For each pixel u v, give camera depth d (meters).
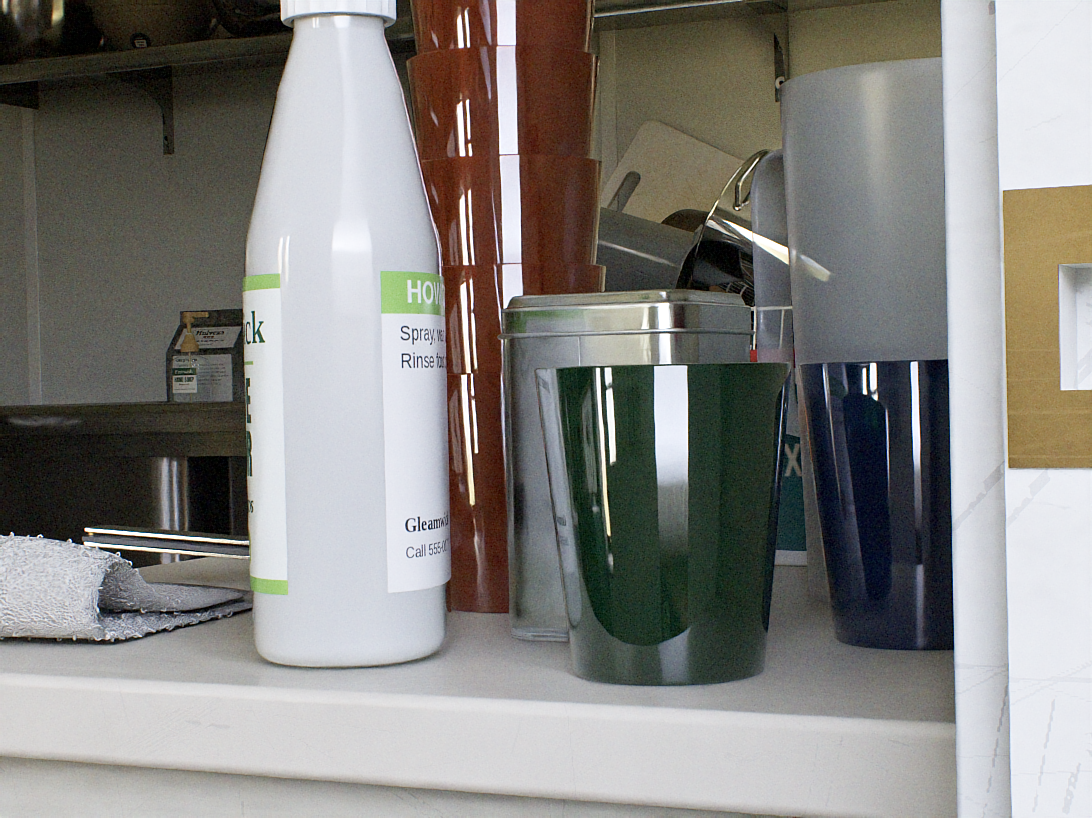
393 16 0.667
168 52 3.290
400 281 0.633
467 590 0.872
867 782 0.520
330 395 0.627
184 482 2.900
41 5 3.454
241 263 3.597
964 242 0.432
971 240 0.431
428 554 0.643
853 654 0.644
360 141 0.641
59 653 0.692
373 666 0.638
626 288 2.540
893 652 0.646
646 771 0.548
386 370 0.630
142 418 2.828
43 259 3.792
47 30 3.469
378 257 0.629
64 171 3.765
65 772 0.669
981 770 0.433
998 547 0.430
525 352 0.695
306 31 0.659
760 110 3.165
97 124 3.729
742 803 0.536
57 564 0.707
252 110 3.580
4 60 3.496
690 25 3.213
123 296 3.712
